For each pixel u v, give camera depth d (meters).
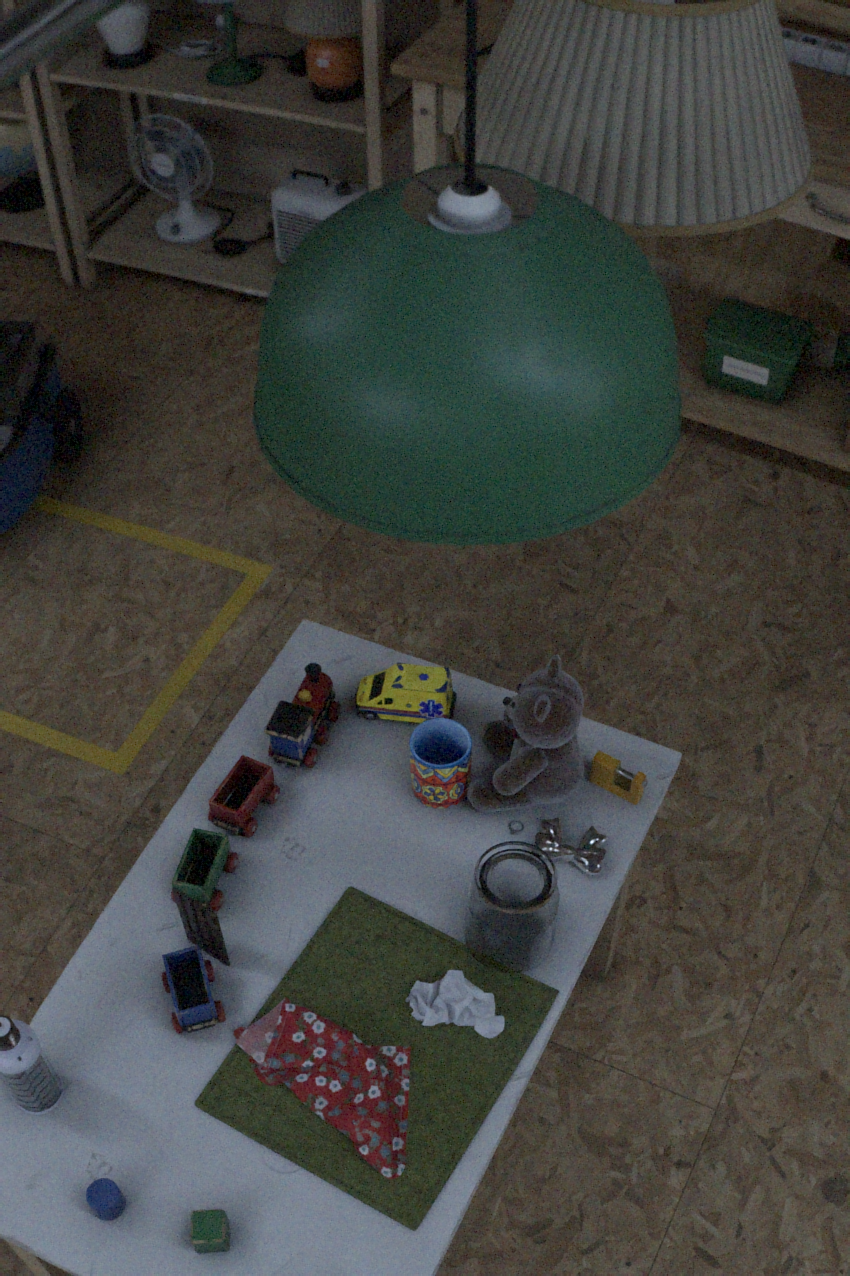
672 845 2.539
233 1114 1.677
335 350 0.807
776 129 0.959
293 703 1.871
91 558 2.883
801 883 2.503
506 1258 2.178
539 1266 2.172
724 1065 2.334
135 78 2.781
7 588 2.845
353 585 2.839
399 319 0.789
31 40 0.397
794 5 2.404
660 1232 2.198
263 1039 1.712
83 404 3.131
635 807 1.893
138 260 3.226
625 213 0.970
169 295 3.339
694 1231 2.199
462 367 0.789
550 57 0.919
